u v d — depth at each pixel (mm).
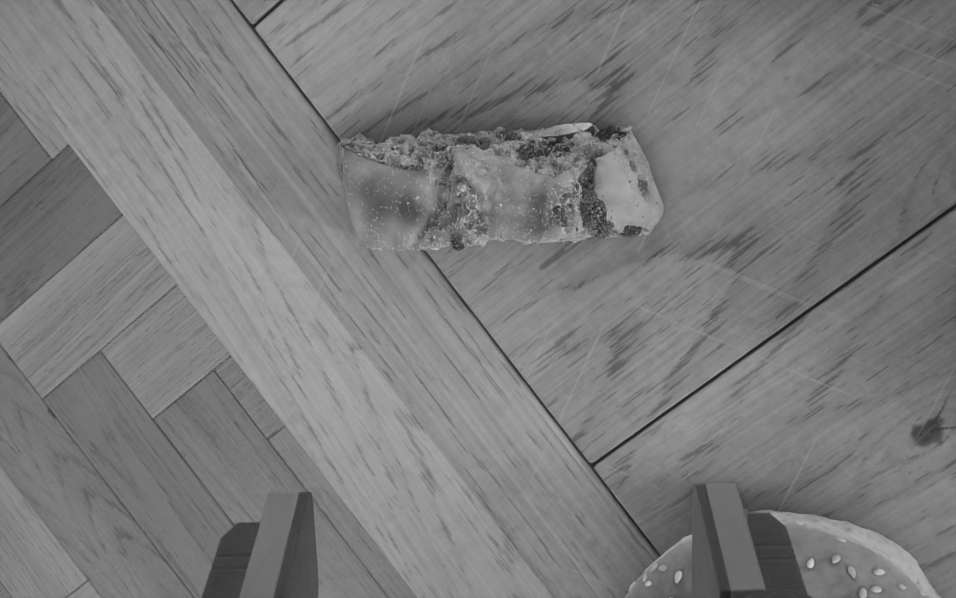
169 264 514
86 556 1417
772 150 460
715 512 268
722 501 271
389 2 480
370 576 1350
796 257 464
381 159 468
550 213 454
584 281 481
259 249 505
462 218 459
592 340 484
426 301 495
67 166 1352
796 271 464
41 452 1409
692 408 480
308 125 494
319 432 512
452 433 500
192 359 1356
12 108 1356
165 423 1373
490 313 490
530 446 495
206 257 511
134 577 1408
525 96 475
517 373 493
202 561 1388
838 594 435
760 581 248
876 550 450
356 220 471
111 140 512
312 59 490
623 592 496
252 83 496
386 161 466
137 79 505
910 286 457
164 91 504
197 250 511
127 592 1413
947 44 443
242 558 267
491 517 502
